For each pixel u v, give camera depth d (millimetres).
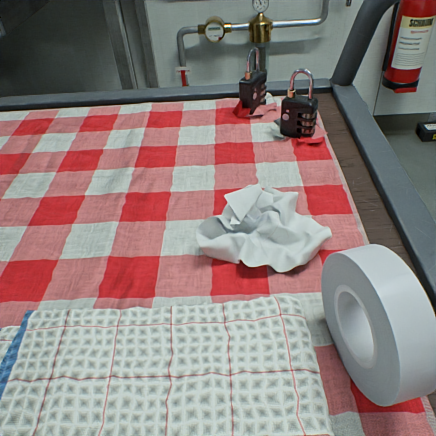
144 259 280
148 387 195
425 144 1948
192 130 414
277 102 450
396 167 332
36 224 316
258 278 261
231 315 221
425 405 195
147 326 221
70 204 333
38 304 256
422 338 156
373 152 350
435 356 157
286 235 278
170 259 279
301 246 273
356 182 333
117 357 208
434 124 1976
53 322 226
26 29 1728
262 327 213
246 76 406
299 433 174
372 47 1768
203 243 261
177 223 307
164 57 1803
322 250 276
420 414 192
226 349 207
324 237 262
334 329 215
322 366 213
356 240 281
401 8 1560
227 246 266
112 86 1896
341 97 434
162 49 1780
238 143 389
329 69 1834
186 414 184
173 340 213
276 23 1628
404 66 1658
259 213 296
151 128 422
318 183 333
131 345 212
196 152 382
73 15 1689
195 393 191
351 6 1659
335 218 300
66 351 211
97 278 268
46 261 285
